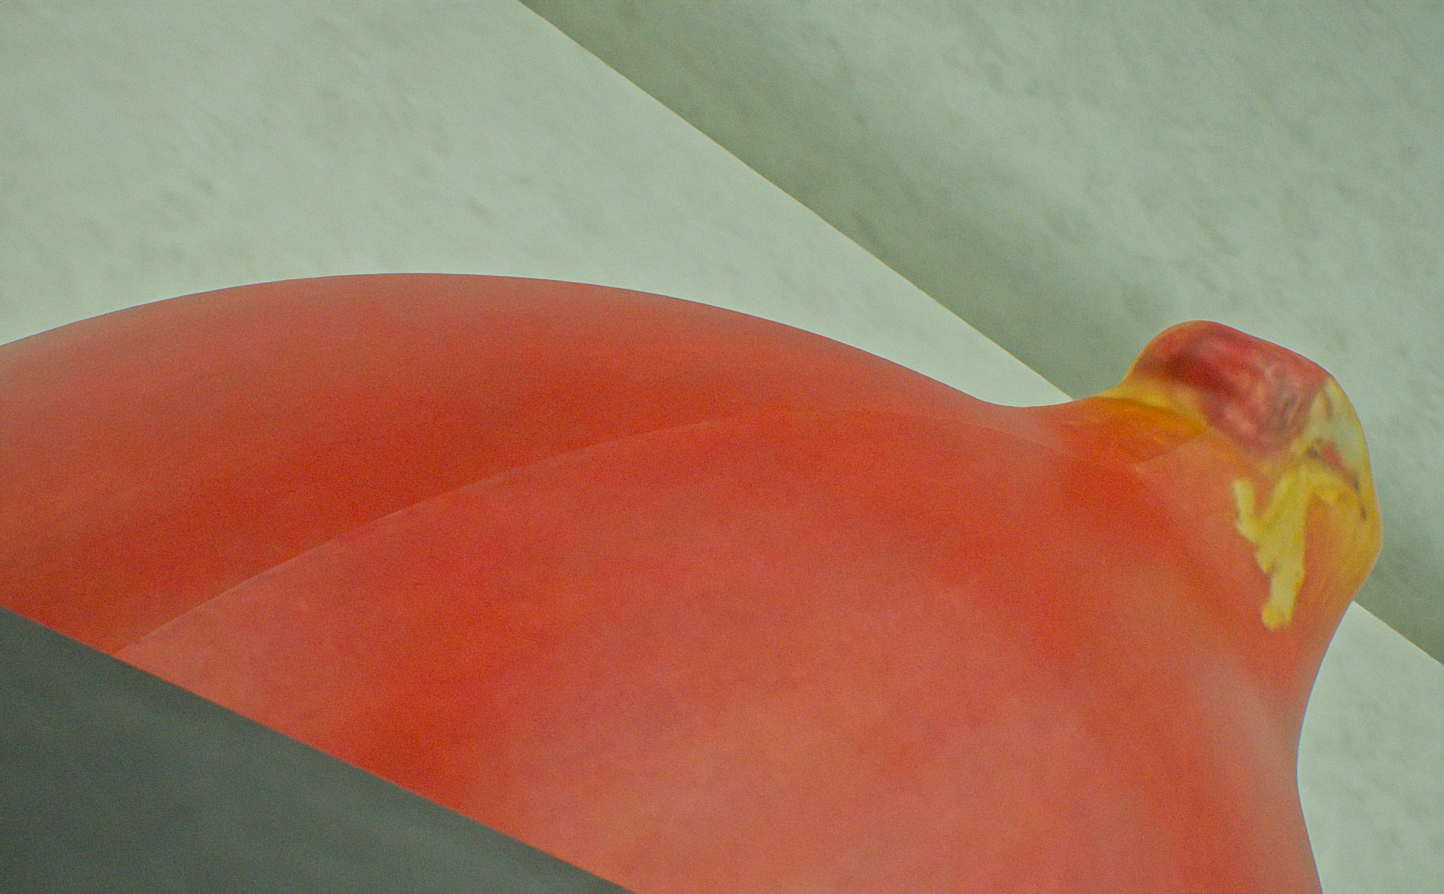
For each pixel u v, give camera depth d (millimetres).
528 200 211
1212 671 94
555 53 213
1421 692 244
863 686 78
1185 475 103
